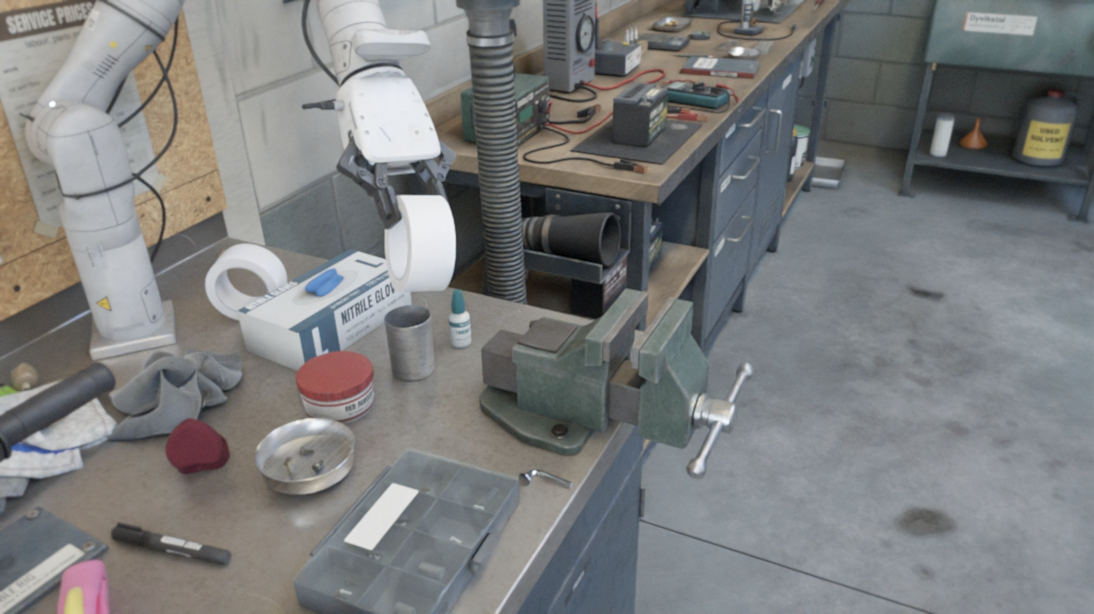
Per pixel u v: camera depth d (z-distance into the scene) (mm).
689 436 975
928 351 2814
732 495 2233
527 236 1790
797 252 3470
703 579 1988
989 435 2429
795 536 2102
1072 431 2438
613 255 1784
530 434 1013
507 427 1038
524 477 952
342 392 1032
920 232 3615
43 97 1100
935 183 4090
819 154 4469
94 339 1216
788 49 2724
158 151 1357
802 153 3834
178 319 1295
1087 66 3398
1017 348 2820
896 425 2476
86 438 1018
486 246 1641
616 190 1782
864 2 4264
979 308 3052
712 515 2170
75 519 923
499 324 1265
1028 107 3722
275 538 893
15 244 1176
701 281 2436
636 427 1250
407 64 1976
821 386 2652
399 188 2052
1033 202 3871
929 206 3852
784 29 2982
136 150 1318
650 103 1889
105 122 1091
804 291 3184
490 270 1660
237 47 1507
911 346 2842
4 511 936
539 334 1033
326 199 1813
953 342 2859
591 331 943
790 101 3055
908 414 2521
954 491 2231
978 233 3596
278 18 1581
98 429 1030
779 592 1951
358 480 969
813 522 2142
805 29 2975
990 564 2012
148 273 1208
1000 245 3493
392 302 1278
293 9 1611
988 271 3297
